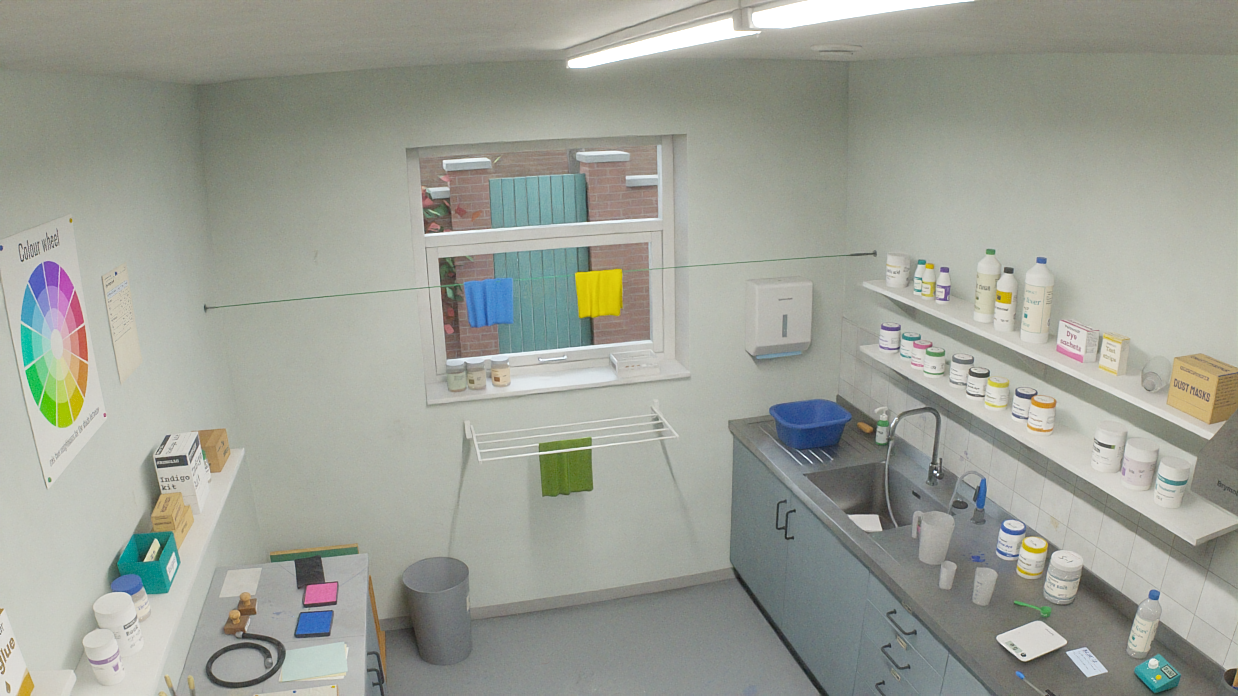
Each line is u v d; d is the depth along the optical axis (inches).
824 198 148.88
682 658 141.91
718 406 155.06
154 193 95.98
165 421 93.91
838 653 119.02
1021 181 102.80
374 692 100.29
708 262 146.90
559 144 143.04
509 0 52.84
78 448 66.25
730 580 165.74
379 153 128.84
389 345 137.52
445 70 127.75
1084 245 92.55
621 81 134.75
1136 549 85.99
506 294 128.76
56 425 62.04
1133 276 84.95
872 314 145.50
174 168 105.61
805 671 136.15
